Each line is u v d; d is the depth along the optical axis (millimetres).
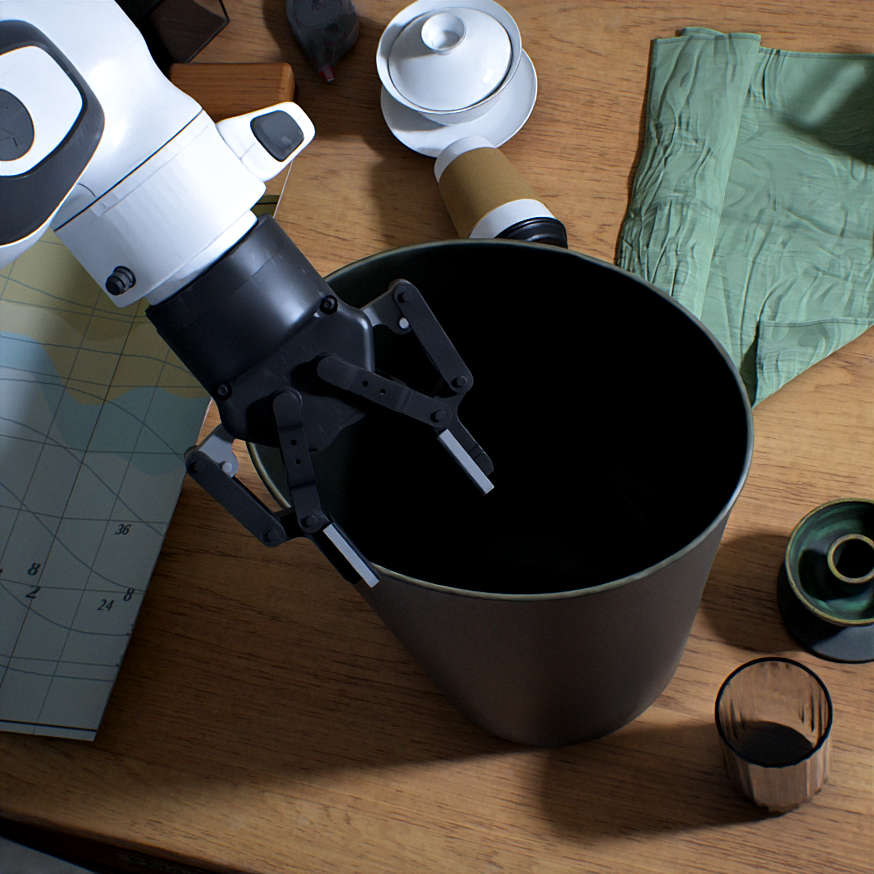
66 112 977
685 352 1232
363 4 1691
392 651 1468
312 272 1069
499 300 1286
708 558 1216
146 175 1020
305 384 1078
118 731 1473
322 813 1429
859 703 1406
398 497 1408
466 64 1563
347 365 1071
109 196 1022
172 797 1448
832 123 1585
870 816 1376
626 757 1414
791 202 1561
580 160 1605
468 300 1288
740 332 1527
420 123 1628
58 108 975
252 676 1475
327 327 1075
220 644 1488
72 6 1014
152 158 1021
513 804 1412
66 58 996
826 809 1381
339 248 1604
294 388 1078
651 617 1225
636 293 1224
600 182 1594
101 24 1021
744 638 1436
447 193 1560
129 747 1467
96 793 1457
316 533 1094
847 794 1383
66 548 1529
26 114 964
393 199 1614
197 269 1042
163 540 1476
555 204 1592
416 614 1222
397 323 1083
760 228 1557
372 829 1419
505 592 1368
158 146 1023
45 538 1540
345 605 1487
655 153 1584
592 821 1400
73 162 981
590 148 1607
